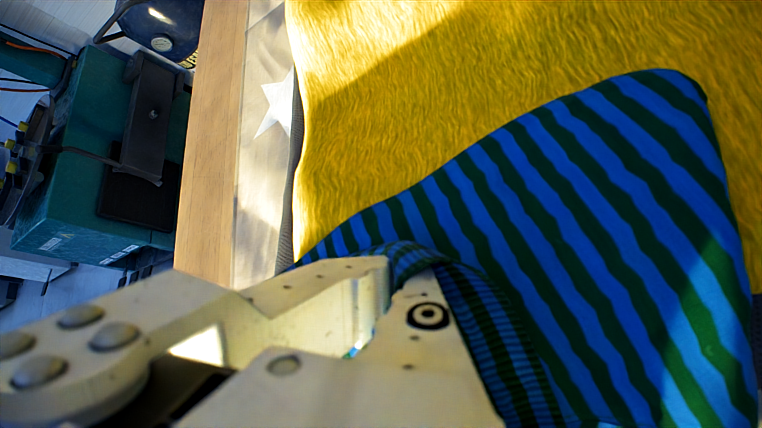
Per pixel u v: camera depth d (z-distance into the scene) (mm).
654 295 109
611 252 117
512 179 144
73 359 52
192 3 1449
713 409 99
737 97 122
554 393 127
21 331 55
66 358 52
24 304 3447
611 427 125
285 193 232
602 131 131
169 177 1980
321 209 183
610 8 154
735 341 96
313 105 232
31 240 1705
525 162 143
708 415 99
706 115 114
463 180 154
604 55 152
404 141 186
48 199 1563
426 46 202
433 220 152
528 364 127
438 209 153
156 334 59
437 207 154
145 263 2130
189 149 347
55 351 53
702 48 133
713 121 124
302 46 234
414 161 175
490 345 131
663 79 125
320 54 231
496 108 169
